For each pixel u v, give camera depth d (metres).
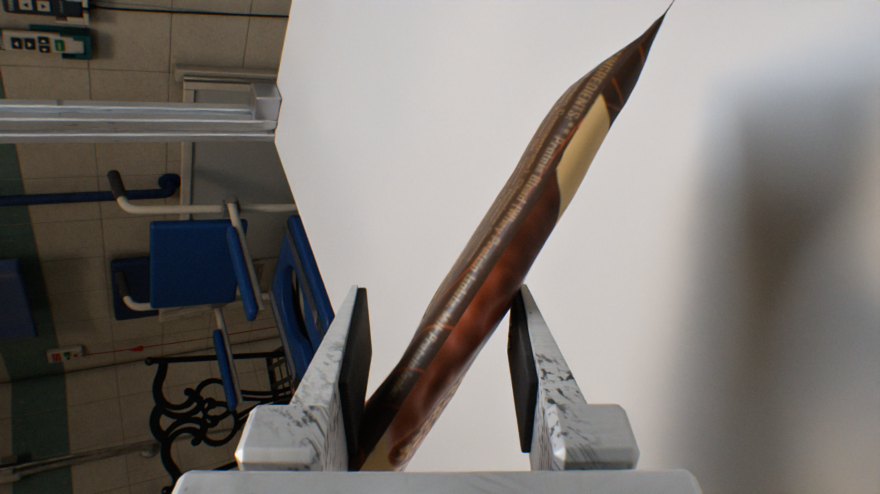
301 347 1.737
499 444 0.315
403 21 0.367
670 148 0.207
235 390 1.775
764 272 0.181
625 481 0.079
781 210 0.174
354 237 0.467
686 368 0.209
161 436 1.773
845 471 0.164
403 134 0.380
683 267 0.206
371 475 0.080
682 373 0.210
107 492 2.281
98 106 0.546
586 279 0.248
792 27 0.167
